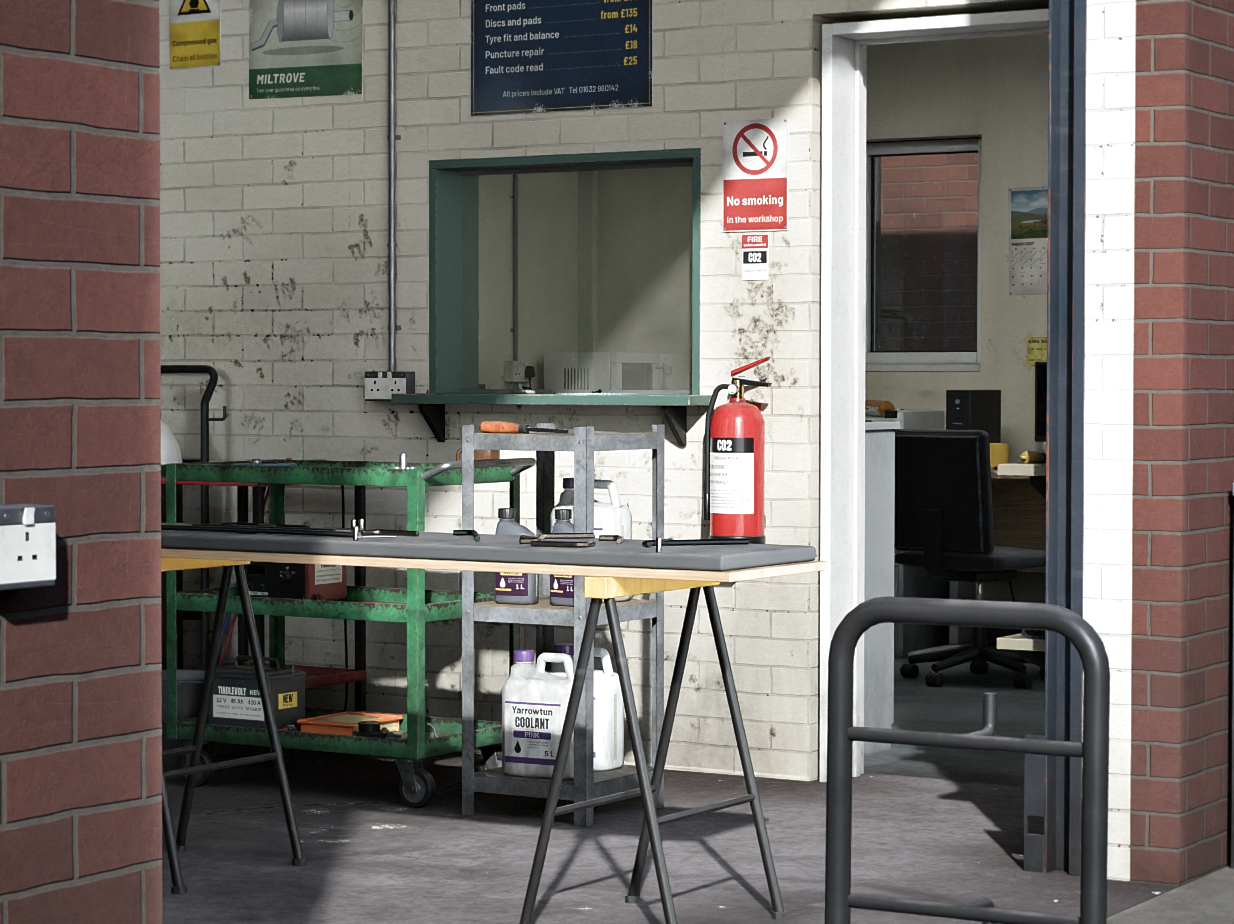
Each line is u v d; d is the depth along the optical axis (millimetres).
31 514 3026
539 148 8105
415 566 5699
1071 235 6277
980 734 2710
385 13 8368
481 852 6548
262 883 6143
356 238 8441
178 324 8795
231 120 8670
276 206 8590
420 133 8314
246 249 8653
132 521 3239
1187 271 6116
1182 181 6089
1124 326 6164
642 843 5902
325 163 8493
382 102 8381
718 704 7849
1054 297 6274
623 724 7224
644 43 7915
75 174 3150
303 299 8546
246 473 7426
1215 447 6282
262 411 8636
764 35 7727
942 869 6331
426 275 8315
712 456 7660
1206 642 6253
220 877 6215
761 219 7740
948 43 11614
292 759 7872
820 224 7710
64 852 3152
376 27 8386
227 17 8669
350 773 7845
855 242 7751
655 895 6009
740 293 7783
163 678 7988
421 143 8313
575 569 5506
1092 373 6204
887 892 6048
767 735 7773
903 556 10206
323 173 8497
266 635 8648
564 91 8053
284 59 8559
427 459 8329
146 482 3259
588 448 6903
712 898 5975
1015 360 11496
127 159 3222
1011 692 9885
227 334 8698
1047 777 6284
